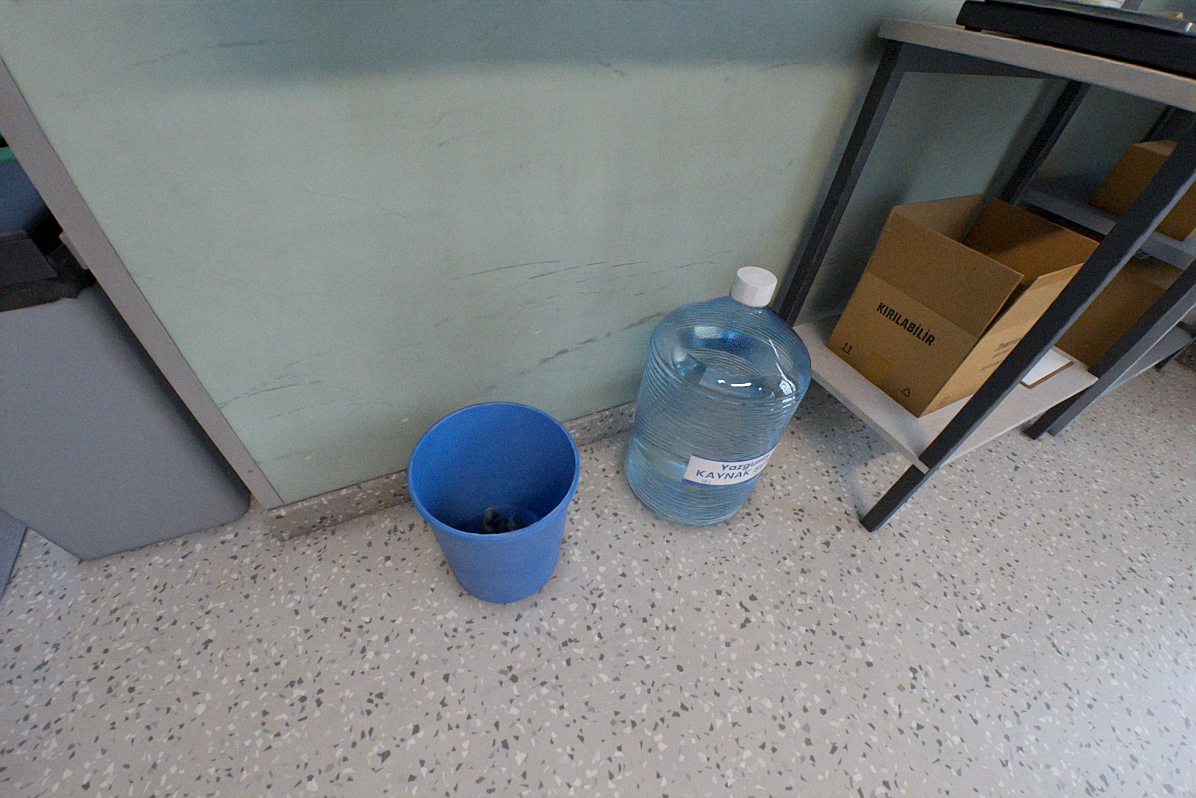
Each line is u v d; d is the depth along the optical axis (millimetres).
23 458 620
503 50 499
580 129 594
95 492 708
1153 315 864
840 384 919
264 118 451
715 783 622
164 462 724
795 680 721
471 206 603
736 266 890
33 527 704
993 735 663
